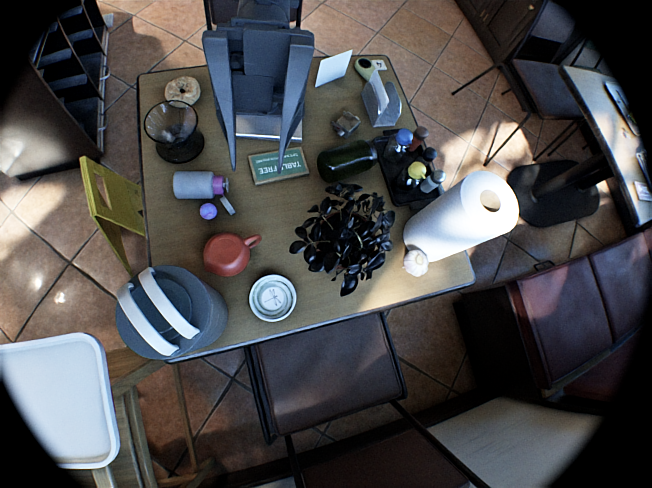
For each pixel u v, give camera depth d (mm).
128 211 919
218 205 670
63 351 538
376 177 758
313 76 820
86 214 1300
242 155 715
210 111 736
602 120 1028
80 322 1171
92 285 1221
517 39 1773
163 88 734
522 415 990
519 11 1680
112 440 497
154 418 1120
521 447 797
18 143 1045
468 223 507
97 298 1211
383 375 867
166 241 629
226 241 574
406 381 1324
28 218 1245
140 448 666
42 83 845
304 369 838
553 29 1287
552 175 1808
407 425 1183
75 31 1249
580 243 1725
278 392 807
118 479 618
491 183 526
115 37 1605
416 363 1355
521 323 1065
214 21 976
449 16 2151
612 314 1108
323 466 650
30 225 1239
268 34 235
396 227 727
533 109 1381
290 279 650
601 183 1927
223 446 1134
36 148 1117
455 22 2140
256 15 266
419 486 530
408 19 2045
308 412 804
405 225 728
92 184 776
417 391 1319
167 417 1130
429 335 1402
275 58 260
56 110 979
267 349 836
